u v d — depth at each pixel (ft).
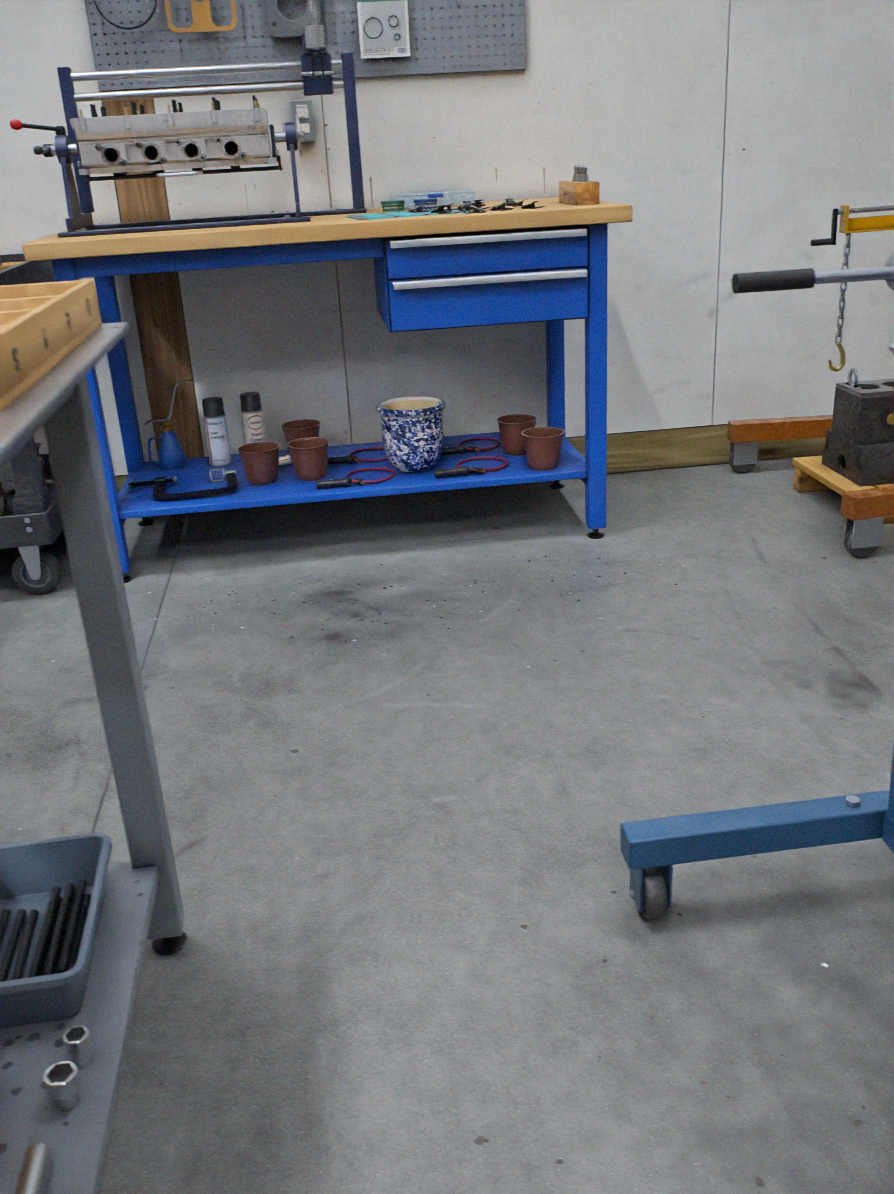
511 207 9.349
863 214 11.183
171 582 9.551
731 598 8.572
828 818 4.977
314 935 5.124
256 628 8.517
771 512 10.450
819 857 5.469
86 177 8.869
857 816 4.992
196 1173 3.944
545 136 10.492
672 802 5.992
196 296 10.639
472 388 11.350
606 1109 4.113
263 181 10.317
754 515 10.395
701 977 4.733
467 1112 4.134
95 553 4.261
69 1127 3.531
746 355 11.600
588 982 4.743
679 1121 4.044
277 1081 4.322
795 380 11.780
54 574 9.367
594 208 8.717
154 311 10.647
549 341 10.900
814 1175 3.802
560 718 6.933
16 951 4.338
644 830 4.956
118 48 9.675
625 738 6.659
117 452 11.123
